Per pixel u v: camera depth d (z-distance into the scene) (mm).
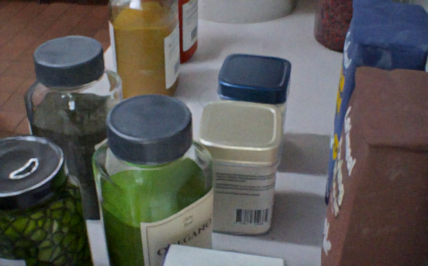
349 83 509
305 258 540
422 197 374
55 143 435
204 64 858
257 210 545
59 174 408
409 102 398
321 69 850
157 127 409
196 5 841
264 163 508
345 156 422
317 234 567
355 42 521
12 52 4042
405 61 485
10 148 431
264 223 557
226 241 558
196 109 755
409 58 483
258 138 513
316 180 637
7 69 3836
